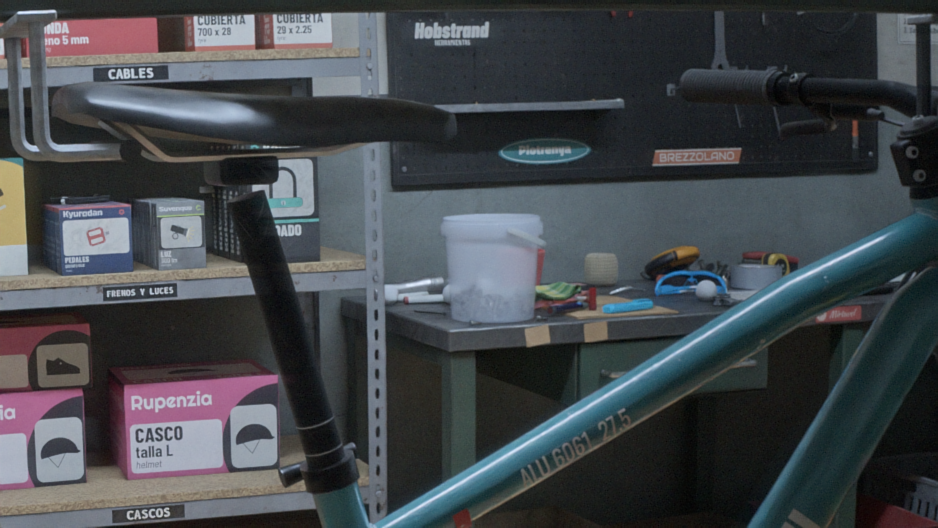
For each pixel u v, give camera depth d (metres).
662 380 1.018
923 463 3.358
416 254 3.291
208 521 3.098
